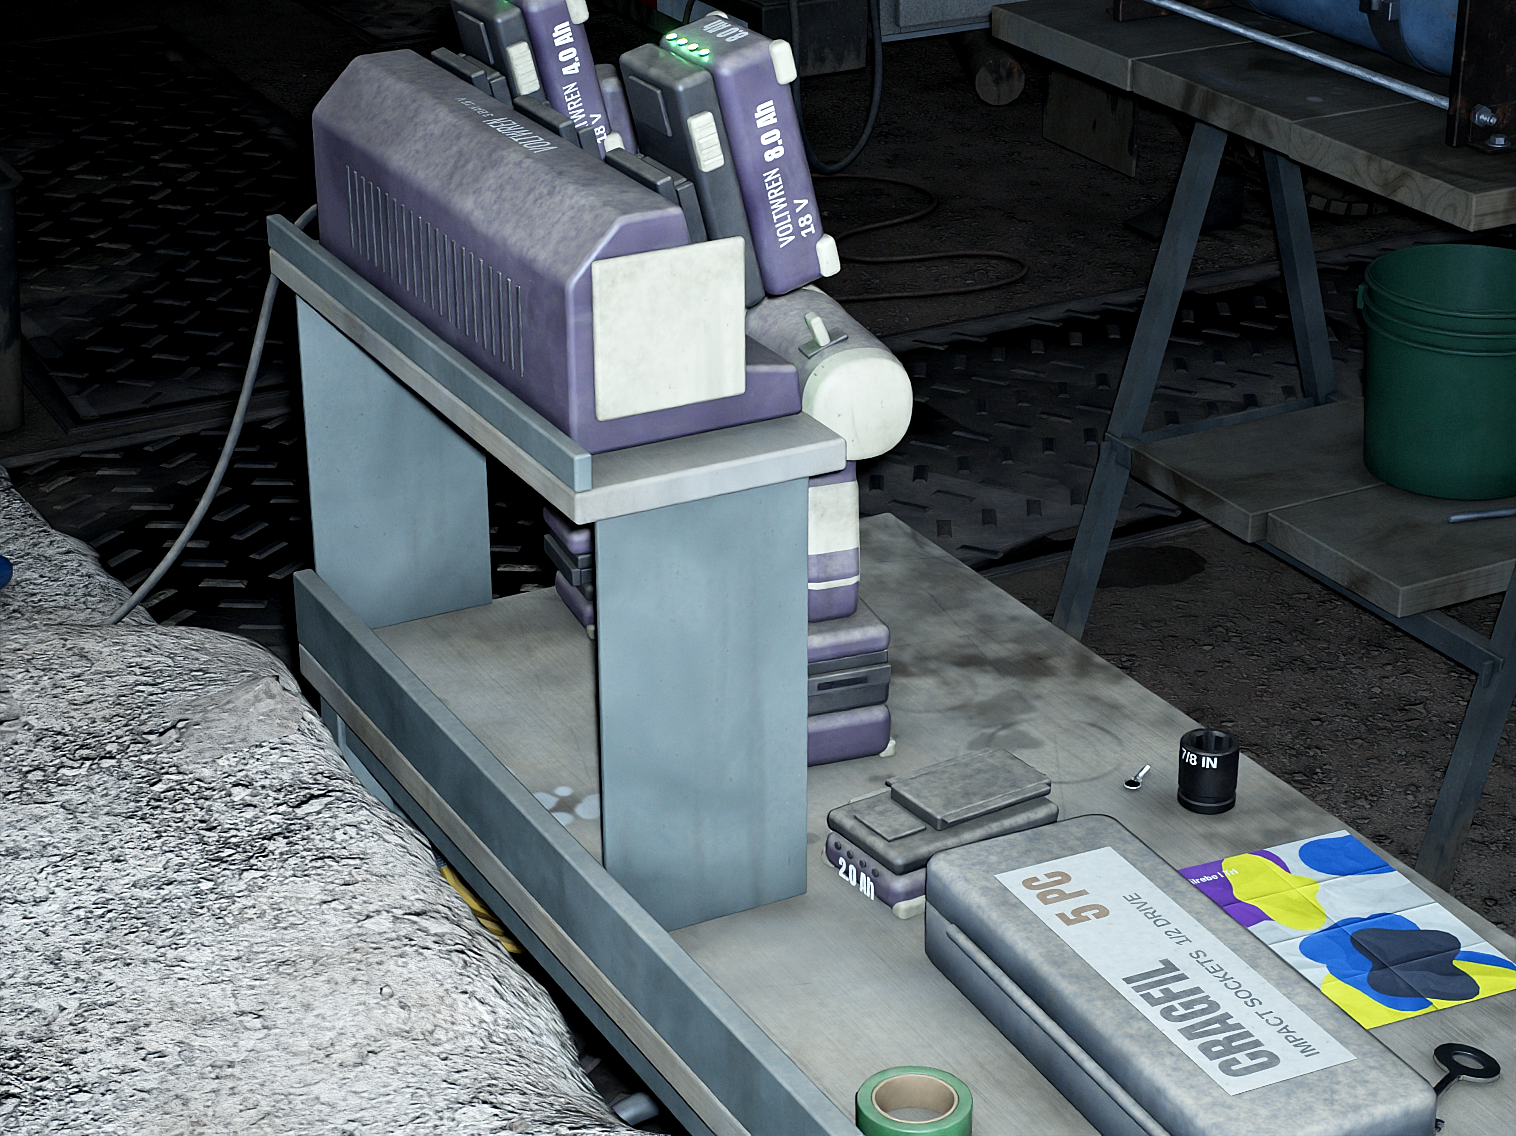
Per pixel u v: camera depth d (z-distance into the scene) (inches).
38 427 181.82
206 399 185.61
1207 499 137.66
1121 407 147.39
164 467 175.47
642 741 61.09
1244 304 201.54
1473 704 126.05
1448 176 113.28
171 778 57.47
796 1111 54.39
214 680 61.17
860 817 64.72
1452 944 62.70
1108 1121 55.92
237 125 242.04
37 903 53.72
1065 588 150.37
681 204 59.38
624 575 59.37
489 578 78.06
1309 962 62.06
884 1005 60.67
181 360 191.99
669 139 59.62
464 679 74.29
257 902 53.93
